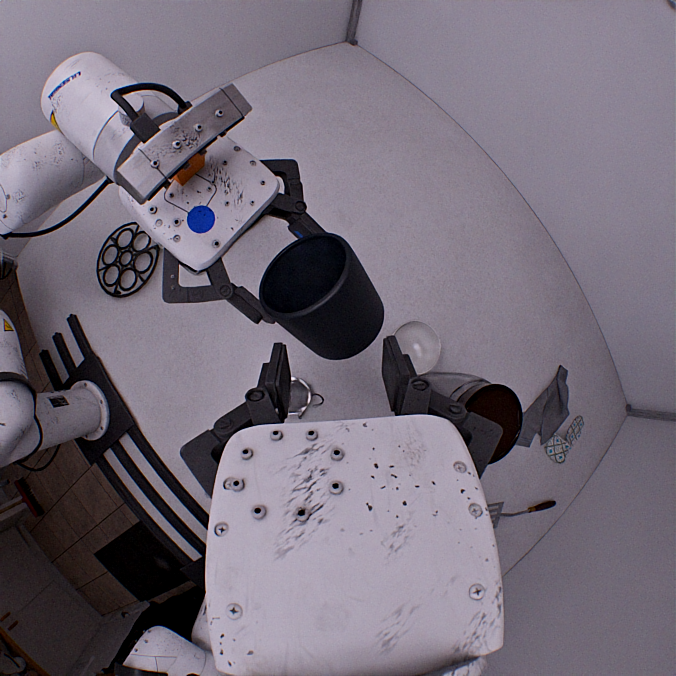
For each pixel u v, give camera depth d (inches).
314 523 2.97
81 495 46.86
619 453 22.35
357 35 22.87
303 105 22.59
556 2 6.57
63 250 18.85
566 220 21.73
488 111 20.39
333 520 2.99
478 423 4.98
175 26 11.98
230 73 20.97
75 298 18.85
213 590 2.26
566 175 18.47
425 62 20.71
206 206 7.04
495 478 22.13
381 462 3.74
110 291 19.39
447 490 3.29
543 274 24.24
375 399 21.36
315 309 7.30
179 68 16.57
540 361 23.46
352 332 8.60
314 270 10.06
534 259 24.22
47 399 12.18
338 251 8.94
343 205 22.17
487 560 2.43
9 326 8.93
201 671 7.06
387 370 6.76
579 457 23.60
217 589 2.27
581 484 23.51
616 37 5.44
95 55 3.90
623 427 24.47
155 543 48.63
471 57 16.63
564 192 19.89
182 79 18.01
